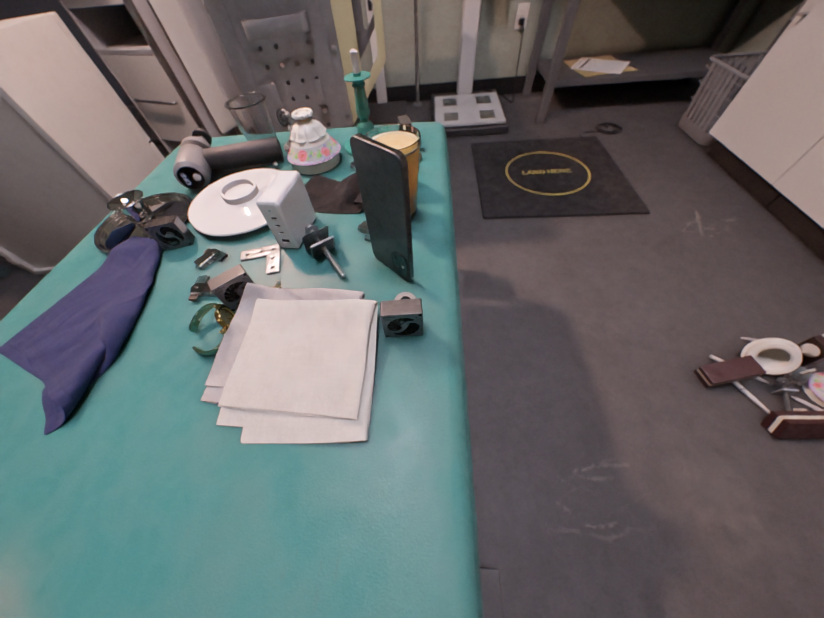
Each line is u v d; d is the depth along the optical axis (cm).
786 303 91.2
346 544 22.5
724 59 138.8
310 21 75.4
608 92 191.5
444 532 22.5
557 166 144.8
